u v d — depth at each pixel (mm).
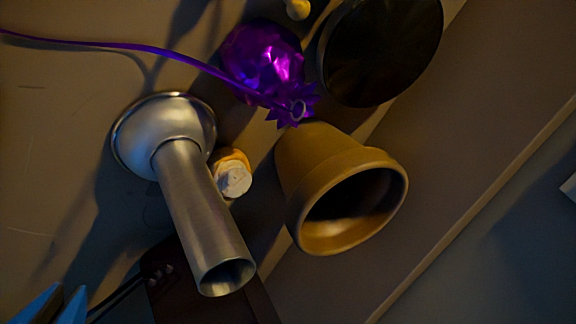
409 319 468
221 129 413
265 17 358
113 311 518
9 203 368
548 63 376
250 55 330
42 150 350
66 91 328
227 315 402
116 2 303
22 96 317
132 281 426
